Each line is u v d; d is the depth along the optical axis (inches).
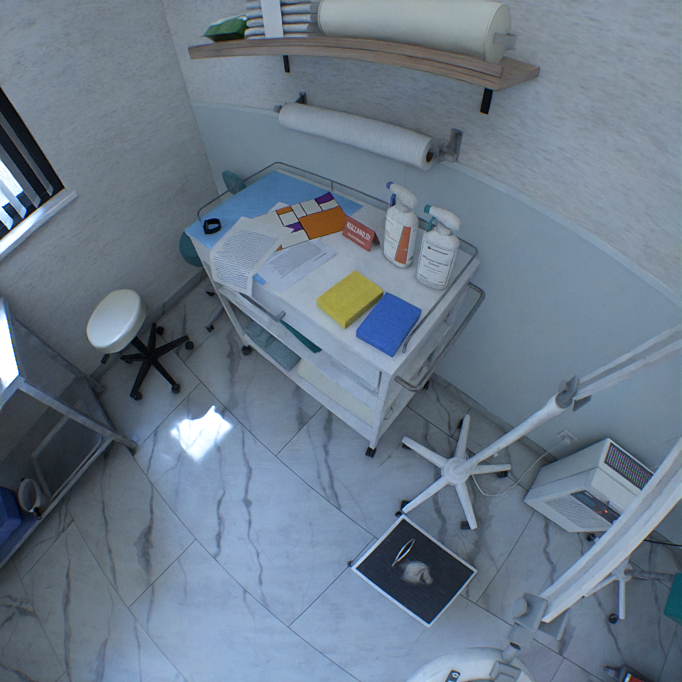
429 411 62.66
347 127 29.21
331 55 17.59
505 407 54.28
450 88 23.39
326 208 41.44
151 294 70.95
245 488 55.92
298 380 59.80
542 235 28.47
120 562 46.40
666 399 27.02
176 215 64.53
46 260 43.67
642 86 12.87
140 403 64.91
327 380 56.33
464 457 57.47
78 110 33.95
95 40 28.88
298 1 16.37
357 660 38.58
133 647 37.51
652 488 8.59
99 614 40.07
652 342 12.46
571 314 31.98
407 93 26.56
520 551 46.76
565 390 21.61
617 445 35.07
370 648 39.74
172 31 35.89
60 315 51.62
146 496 54.19
